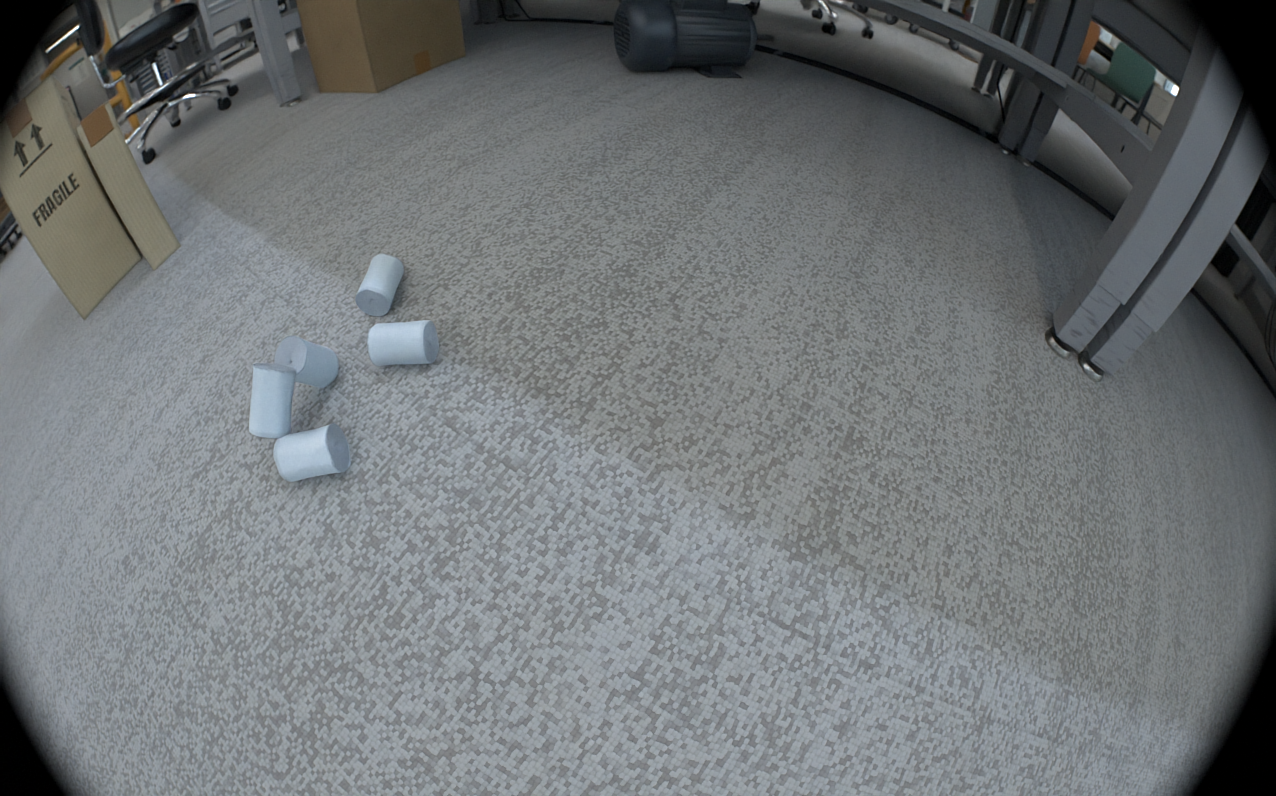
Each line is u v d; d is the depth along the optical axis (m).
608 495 0.302
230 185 0.623
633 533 0.288
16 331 0.439
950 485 0.305
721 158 0.581
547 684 0.232
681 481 0.309
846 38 1.463
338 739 0.196
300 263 0.450
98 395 0.333
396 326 0.340
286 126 0.788
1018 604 0.245
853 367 0.370
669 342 0.379
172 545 0.250
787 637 0.248
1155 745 0.129
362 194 0.535
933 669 0.227
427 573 0.266
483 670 0.234
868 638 0.244
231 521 0.271
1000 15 0.963
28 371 0.357
